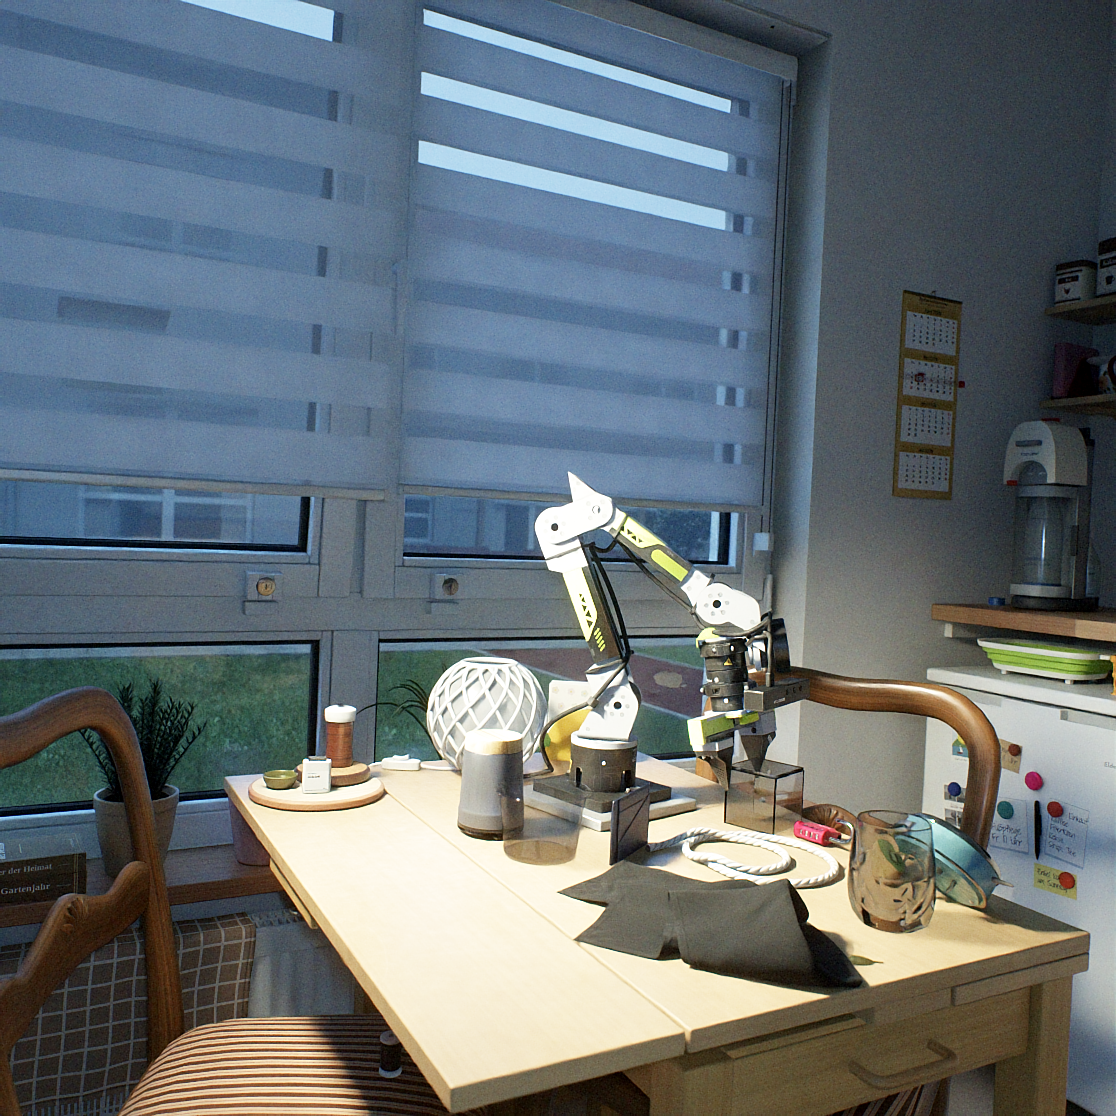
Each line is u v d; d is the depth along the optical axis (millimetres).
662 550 1368
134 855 1290
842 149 2209
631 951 924
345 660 1855
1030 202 2505
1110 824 1915
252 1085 1102
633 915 997
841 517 2255
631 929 972
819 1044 881
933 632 2410
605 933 963
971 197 2406
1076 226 2592
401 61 1835
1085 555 2308
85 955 1125
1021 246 2497
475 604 1973
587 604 1385
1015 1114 1029
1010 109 2457
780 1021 828
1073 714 2012
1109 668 2131
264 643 1810
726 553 2277
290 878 1110
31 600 1608
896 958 937
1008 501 2515
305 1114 1053
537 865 1153
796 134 2280
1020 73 2468
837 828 1579
